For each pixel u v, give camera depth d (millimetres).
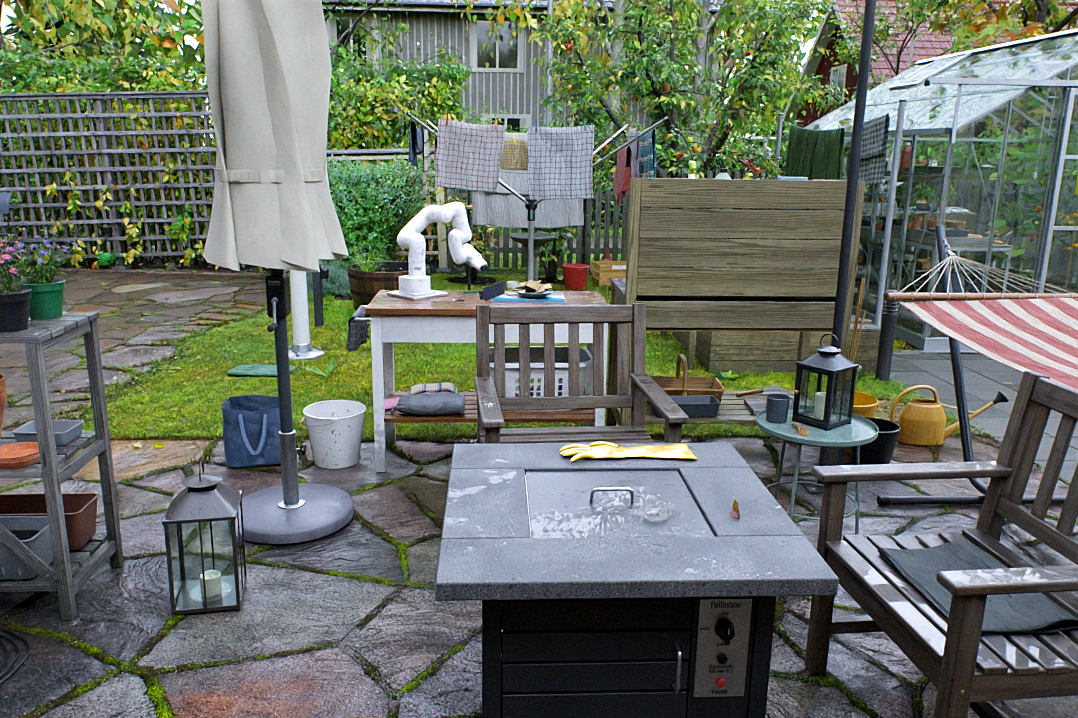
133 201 9976
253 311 7559
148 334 6726
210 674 2435
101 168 9845
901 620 1990
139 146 9943
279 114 2895
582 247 10487
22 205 9896
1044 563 3180
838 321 3672
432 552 3191
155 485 3775
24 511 2983
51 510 2609
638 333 3317
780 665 2524
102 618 2715
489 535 1846
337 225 3177
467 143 5469
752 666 1829
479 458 2300
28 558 2633
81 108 10037
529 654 1796
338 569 3050
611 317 3304
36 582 2687
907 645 1984
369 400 5081
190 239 10132
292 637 2629
